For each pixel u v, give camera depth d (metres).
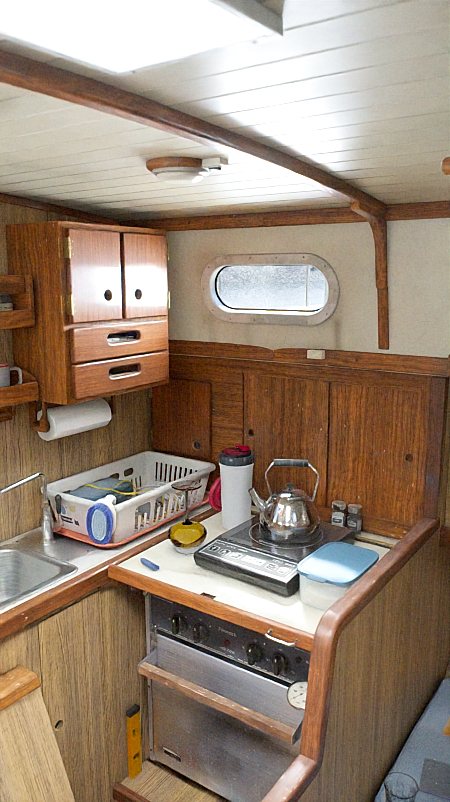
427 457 1.715
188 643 1.727
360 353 1.798
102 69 0.706
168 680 1.663
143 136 1.093
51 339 1.710
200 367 2.175
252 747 1.635
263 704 1.591
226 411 2.141
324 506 1.989
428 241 1.602
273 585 1.524
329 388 1.925
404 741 1.726
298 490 1.744
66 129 1.056
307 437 1.985
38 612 1.497
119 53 0.663
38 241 1.679
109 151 1.213
